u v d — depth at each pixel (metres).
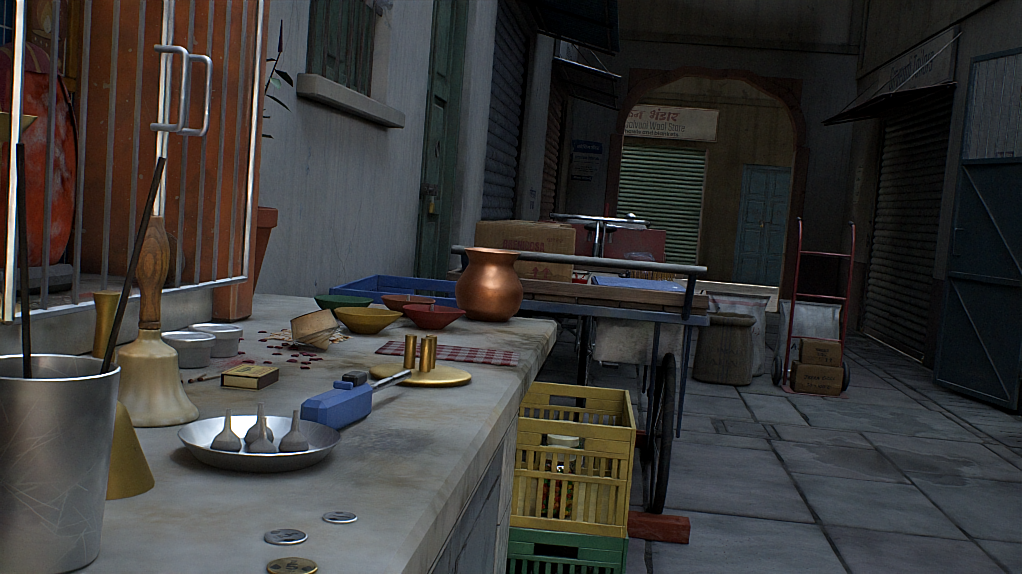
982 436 5.646
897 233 9.962
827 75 12.118
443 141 4.629
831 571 3.219
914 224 9.439
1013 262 6.535
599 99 11.163
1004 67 7.264
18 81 0.807
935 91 8.346
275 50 2.159
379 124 3.091
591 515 2.647
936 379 7.248
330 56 2.905
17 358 0.502
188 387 0.917
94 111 1.345
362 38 2.914
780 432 5.311
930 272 8.762
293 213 2.370
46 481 0.459
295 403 0.886
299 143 2.368
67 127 1.126
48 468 0.458
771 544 3.444
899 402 6.559
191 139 1.333
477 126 5.024
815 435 5.312
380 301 2.541
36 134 1.065
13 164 0.812
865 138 11.432
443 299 2.528
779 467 4.543
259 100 1.367
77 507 0.471
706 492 4.029
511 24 6.503
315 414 0.760
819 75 12.129
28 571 0.463
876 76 11.169
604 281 3.501
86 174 1.353
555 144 10.888
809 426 5.548
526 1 6.304
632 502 3.811
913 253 9.330
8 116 0.881
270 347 1.171
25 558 0.461
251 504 0.599
